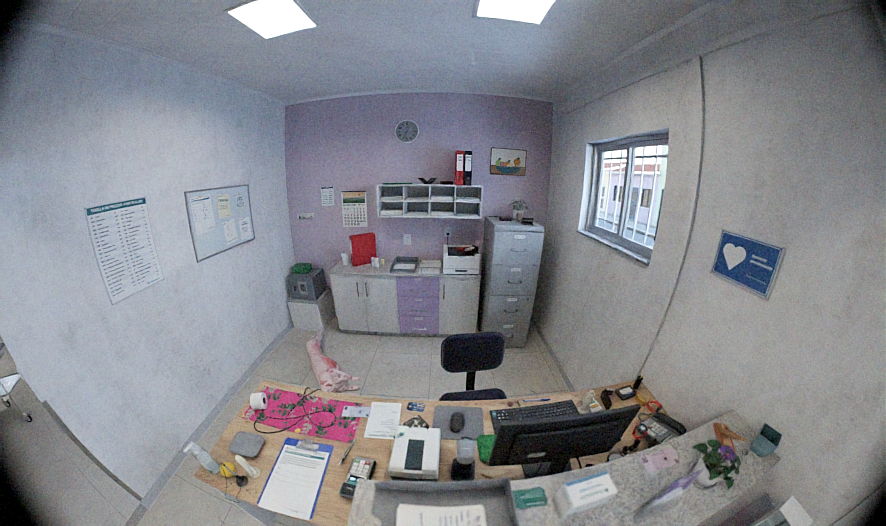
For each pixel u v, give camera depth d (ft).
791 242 1.301
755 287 1.756
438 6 3.089
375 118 7.832
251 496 1.614
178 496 1.991
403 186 7.762
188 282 4.179
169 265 3.634
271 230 7.703
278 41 3.467
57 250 1.140
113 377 1.898
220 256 5.307
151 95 2.481
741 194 1.957
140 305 2.815
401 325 8.728
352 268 8.350
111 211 2.160
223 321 5.286
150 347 2.906
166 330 3.400
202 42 2.559
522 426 2.016
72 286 1.398
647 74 3.213
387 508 1.354
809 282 1.064
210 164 4.651
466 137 8.126
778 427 1.016
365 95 7.551
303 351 7.676
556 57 4.587
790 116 1.065
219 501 2.365
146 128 2.610
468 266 8.015
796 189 1.188
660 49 2.756
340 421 3.044
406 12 3.238
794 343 1.142
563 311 7.412
